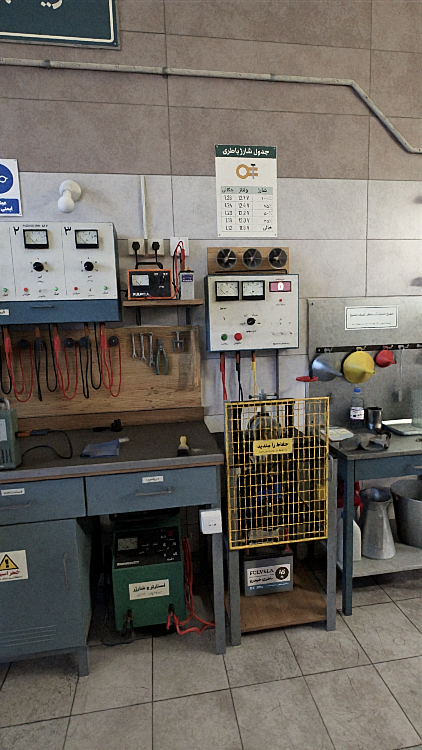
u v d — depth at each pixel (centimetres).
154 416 193.3
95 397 187.7
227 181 185.4
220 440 185.9
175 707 136.7
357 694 139.2
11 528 137.1
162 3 171.9
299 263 196.2
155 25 172.6
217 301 182.2
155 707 136.9
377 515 185.4
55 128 171.8
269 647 160.6
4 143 169.5
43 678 149.8
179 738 126.4
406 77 192.4
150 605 160.8
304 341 201.8
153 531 168.8
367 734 125.7
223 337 183.9
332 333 202.4
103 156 176.2
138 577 158.4
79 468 136.5
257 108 183.6
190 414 195.9
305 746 122.7
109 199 178.9
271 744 123.7
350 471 167.2
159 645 163.5
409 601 184.0
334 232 196.9
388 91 191.9
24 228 157.6
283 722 130.3
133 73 173.8
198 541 207.2
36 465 139.5
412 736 124.6
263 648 160.3
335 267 199.4
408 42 190.4
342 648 158.9
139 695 141.6
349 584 174.3
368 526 186.7
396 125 194.8
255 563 179.2
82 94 171.8
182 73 174.9
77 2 166.3
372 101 191.4
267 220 190.7
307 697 138.7
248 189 187.4
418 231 203.7
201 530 149.4
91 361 183.0
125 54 172.3
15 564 138.9
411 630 166.9
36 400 183.7
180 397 194.0
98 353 180.7
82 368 185.1
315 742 123.8
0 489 134.8
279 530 213.6
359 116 191.4
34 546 139.1
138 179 179.7
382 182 197.4
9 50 165.4
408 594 188.7
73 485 138.5
